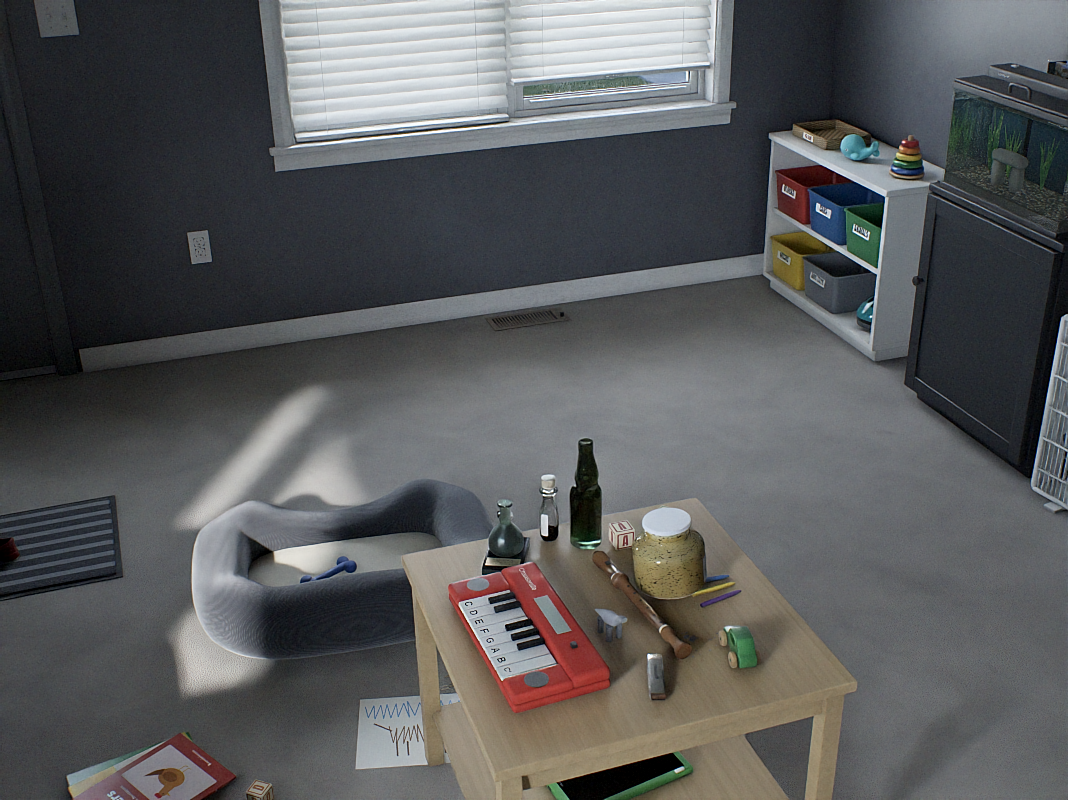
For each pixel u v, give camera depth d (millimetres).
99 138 4043
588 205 4706
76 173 4066
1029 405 3441
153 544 3347
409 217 4499
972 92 3478
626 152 4663
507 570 2244
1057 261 3252
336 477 3652
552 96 4563
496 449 3786
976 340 3620
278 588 2855
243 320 4463
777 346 4428
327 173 4334
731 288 4937
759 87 4725
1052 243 3257
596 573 2311
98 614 3066
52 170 4038
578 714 1964
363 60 4248
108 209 4147
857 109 4676
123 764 2574
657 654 2064
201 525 3428
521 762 1870
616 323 4642
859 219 4204
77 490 3612
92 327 4298
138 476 3679
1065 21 3573
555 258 4756
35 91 3921
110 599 3122
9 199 4035
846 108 4746
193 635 2984
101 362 4348
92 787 2507
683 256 4932
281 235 4375
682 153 4739
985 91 3429
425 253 4577
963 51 4031
